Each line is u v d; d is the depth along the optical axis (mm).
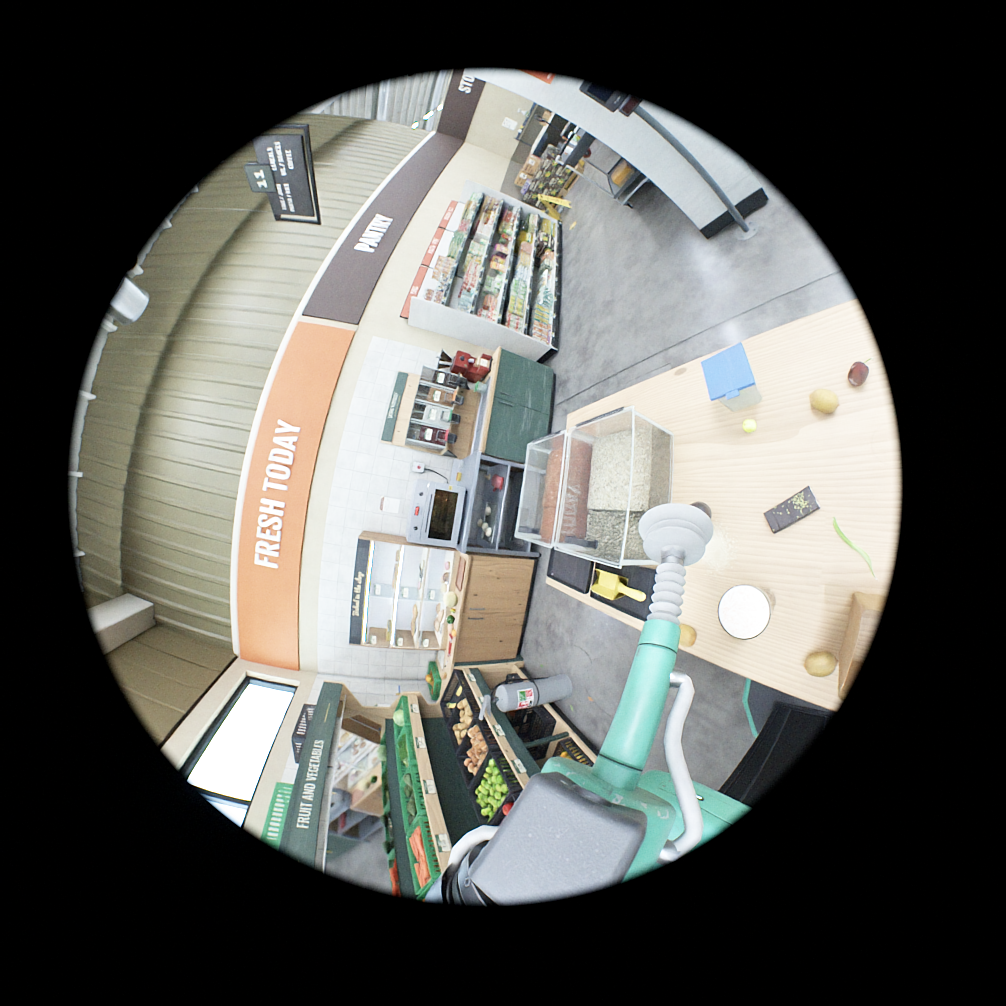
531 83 389
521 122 2518
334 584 2329
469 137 2976
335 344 2362
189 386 1781
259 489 2067
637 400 715
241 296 1963
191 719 871
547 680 1665
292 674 1978
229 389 1992
